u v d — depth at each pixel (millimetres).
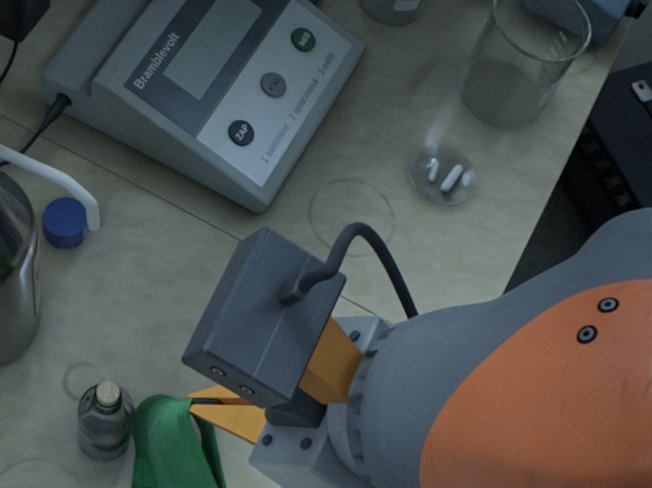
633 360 385
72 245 909
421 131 966
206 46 906
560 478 396
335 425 551
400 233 937
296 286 492
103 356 891
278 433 586
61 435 872
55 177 626
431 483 475
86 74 907
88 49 914
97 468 867
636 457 373
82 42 916
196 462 722
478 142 967
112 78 878
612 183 1776
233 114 907
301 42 932
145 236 921
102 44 916
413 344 493
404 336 504
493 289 929
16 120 944
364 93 973
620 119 1743
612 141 1729
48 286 904
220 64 908
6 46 964
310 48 934
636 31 2008
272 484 872
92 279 908
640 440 373
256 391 515
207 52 906
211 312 517
